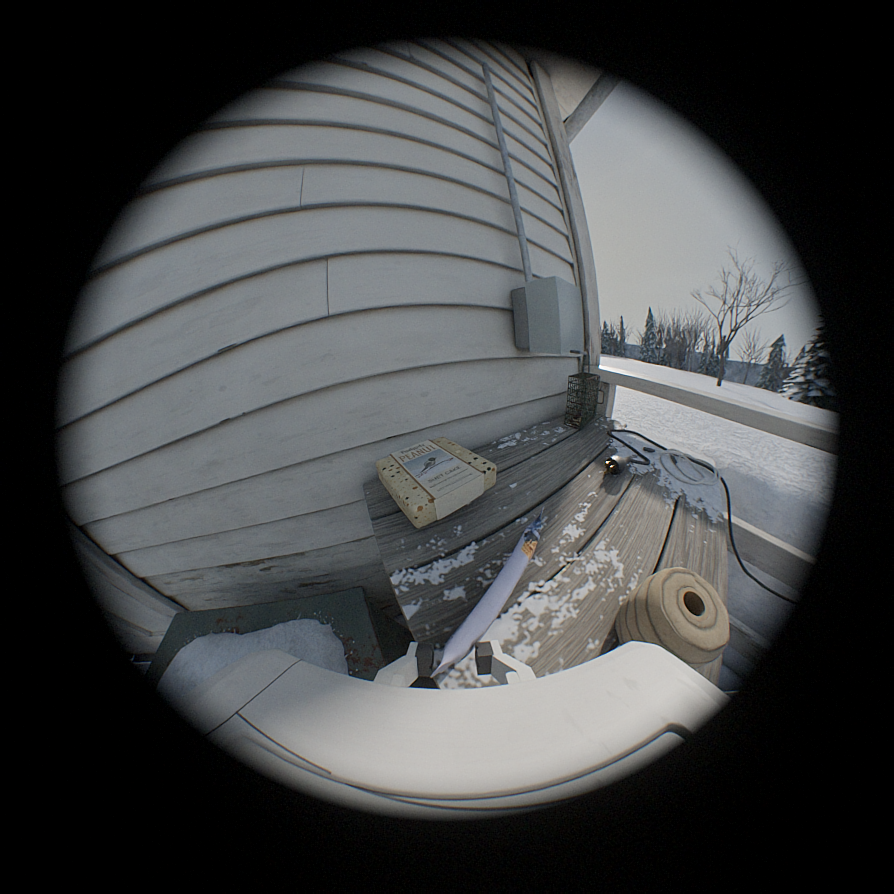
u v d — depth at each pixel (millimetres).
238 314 147
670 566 90
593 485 244
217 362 153
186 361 117
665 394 286
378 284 234
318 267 187
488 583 148
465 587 147
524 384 429
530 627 98
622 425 411
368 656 159
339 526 334
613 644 64
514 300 331
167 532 122
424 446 281
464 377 359
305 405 253
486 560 174
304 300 194
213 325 130
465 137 137
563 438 395
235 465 203
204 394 150
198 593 165
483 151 164
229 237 91
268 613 177
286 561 294
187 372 126
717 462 323
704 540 87
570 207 289
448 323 310
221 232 81
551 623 96
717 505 109
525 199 252
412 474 222
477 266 293
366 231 187
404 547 197
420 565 180
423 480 211
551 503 233
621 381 400
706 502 124
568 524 194
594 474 266
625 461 244
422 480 211
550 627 93
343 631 192
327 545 329
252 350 181
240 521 220
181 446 141
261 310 165
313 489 289
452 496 196
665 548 112
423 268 254
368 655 160
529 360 425
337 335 240
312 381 240
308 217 138
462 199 214
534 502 242
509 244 294
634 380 361
